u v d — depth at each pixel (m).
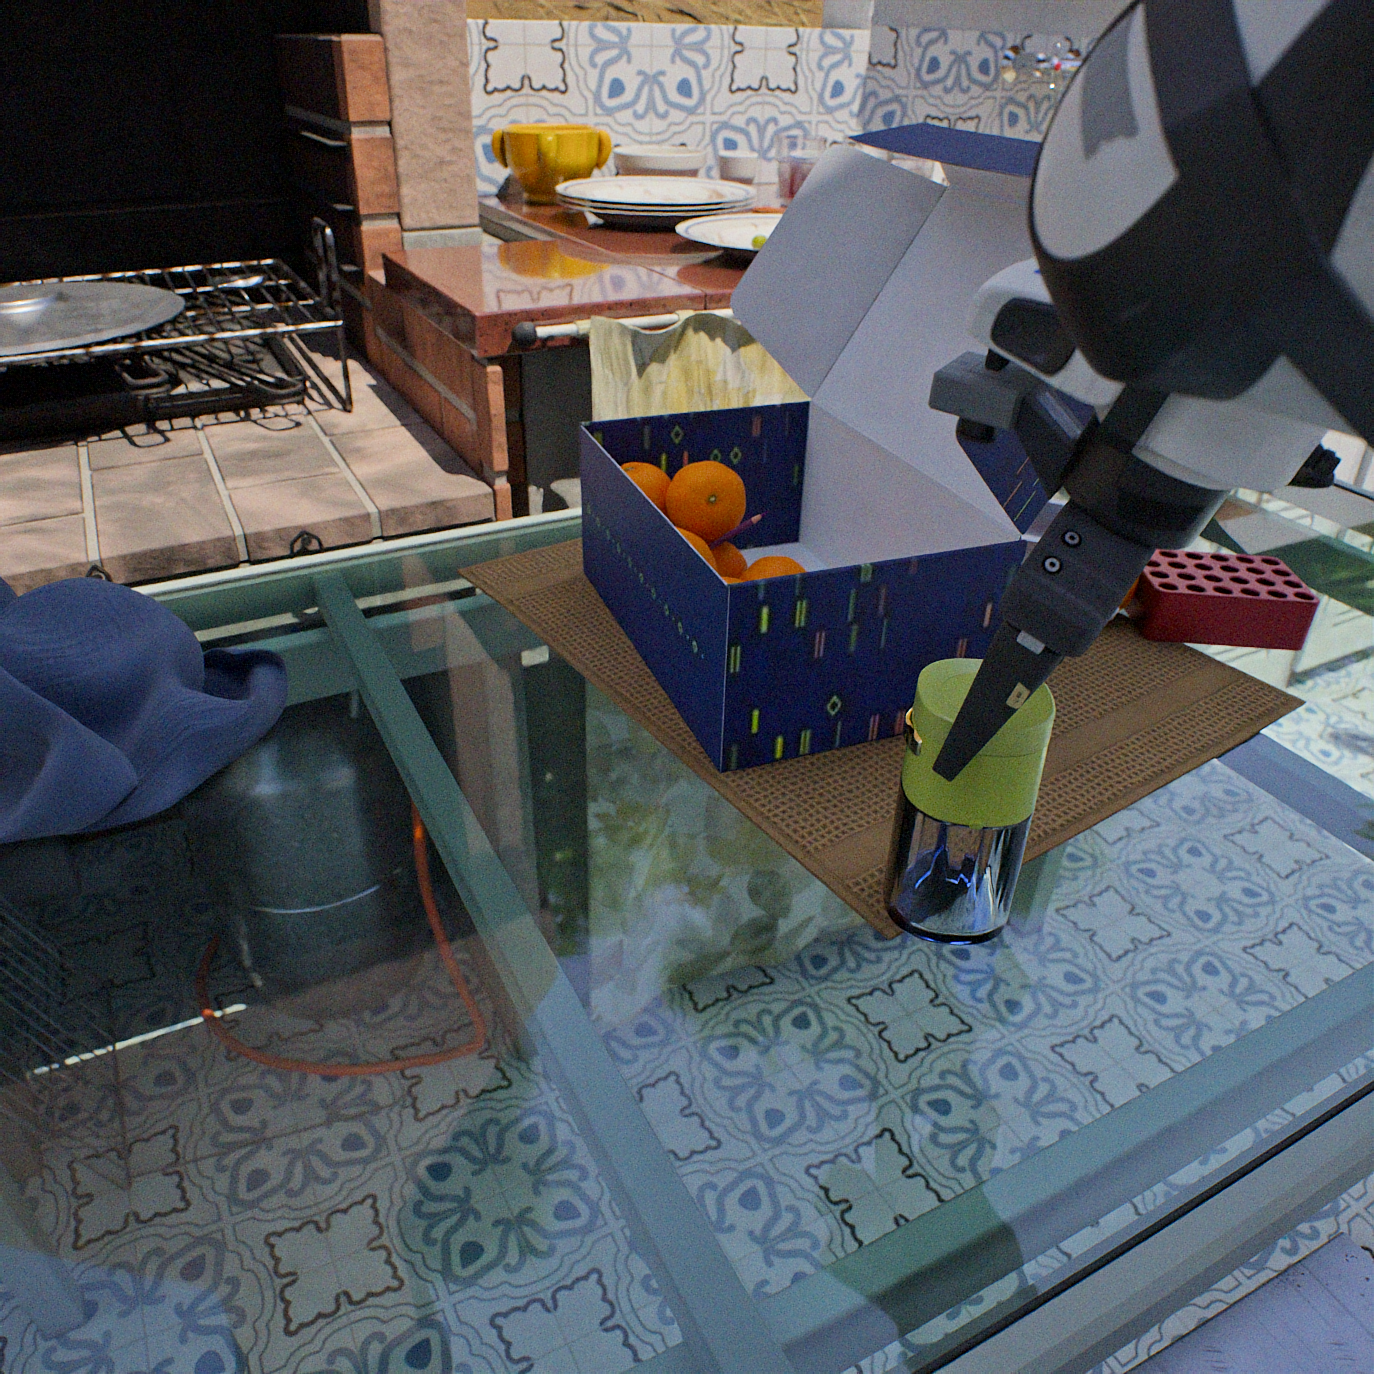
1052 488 0.422
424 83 1.210
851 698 0.664
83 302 1.126
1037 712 0.484
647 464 0.812
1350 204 0.203
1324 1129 0.448
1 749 0.601
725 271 1.097
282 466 1.042
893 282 0.846
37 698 0.586
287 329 1.096
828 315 0.857
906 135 0.770
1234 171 0.203
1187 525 0.392
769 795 0.640
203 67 1.462
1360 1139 0.444
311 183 1.437
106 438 1.105
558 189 1.358
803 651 0.632
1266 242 0.206
